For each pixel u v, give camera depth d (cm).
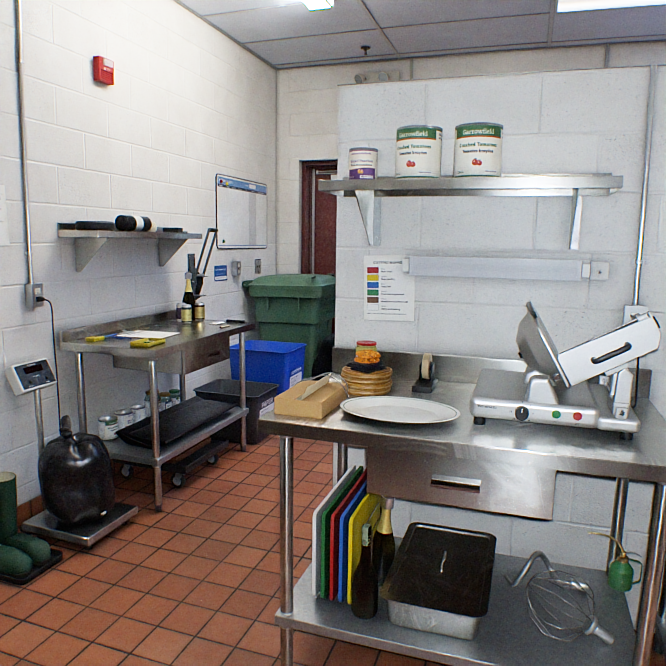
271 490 331.4
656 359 195.8
